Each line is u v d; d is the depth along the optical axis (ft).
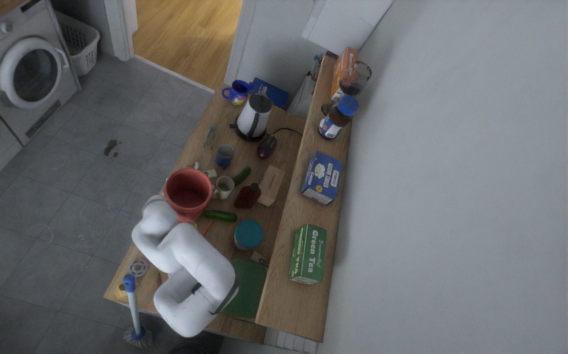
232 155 4.297
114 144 7.077
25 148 6.329
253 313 3.175
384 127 2.748
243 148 4.798
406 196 2.013
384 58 3.456
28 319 5.099
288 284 2.406
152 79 8.346
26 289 5.271
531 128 1.325
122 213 6.433
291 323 2.274
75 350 5.134
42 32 5.548
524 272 1.121
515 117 1.428
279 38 6.578
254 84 7.440
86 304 5.482
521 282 1.118
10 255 5.409
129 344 5.440
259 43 6.808
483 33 1.906
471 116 1.716
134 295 2.540
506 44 1.674
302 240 2.389
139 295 3.346
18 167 6.114
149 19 9.364
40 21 5.404
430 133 2.031
